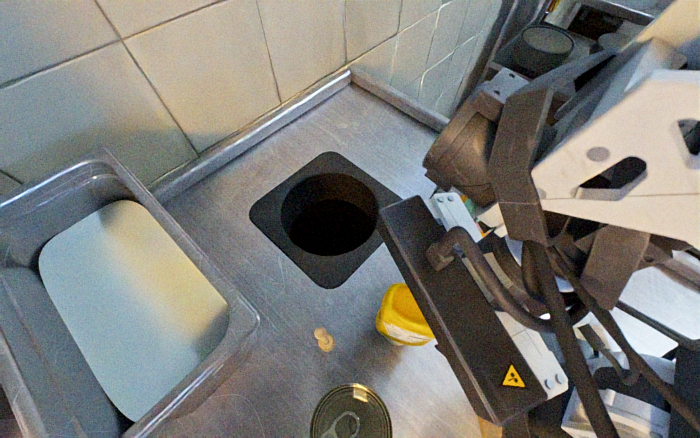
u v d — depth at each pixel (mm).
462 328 143
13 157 338
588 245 124
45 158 361
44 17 290
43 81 318
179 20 377
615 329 104
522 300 180
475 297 150
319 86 609
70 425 229
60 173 332
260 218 472
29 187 319
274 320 395
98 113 373
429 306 151
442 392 356
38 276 337
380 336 388
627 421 210
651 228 95
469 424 340
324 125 592
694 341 204
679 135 79
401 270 176
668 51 110
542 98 109
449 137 142
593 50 1310
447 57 1068
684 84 68
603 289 131
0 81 295
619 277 123
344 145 565
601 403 95
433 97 1207
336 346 380
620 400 217
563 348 107
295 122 595
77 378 267
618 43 1308
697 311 414
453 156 148
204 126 498
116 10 327
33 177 363
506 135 118
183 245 287
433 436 334
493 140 136
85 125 371
